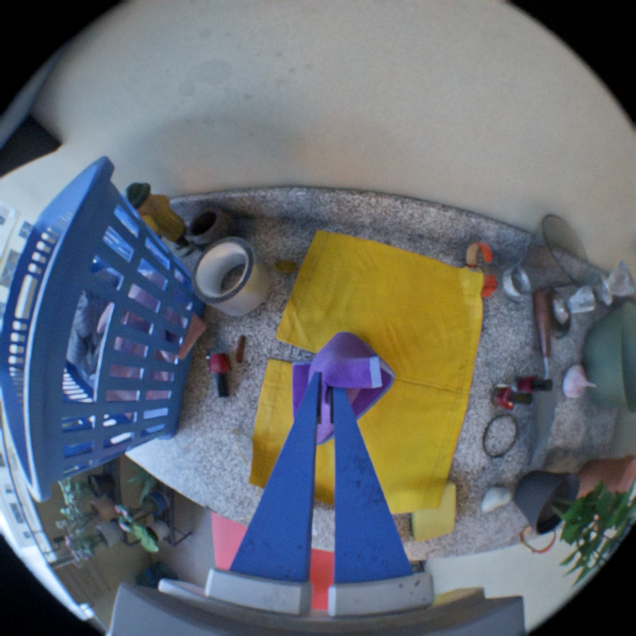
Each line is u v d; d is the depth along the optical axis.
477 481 0.231
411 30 0.061
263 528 0.051
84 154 0.195
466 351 0.280
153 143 0.219
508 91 0.076
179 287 0.284
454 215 0.260
